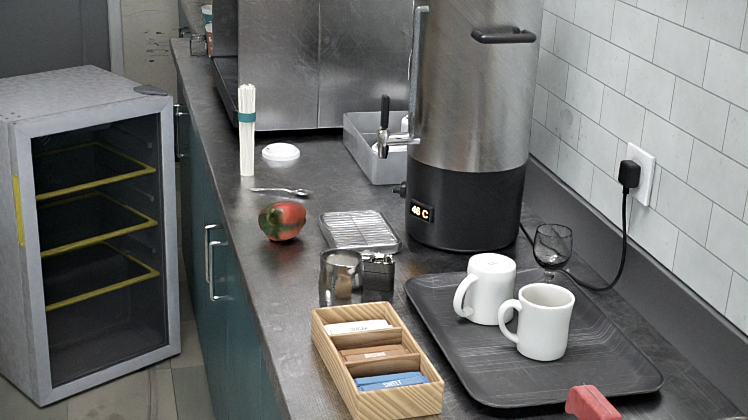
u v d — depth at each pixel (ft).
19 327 9.593
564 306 4.978
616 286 5.868
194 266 10.453
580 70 6.248
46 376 9.627
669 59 5.257
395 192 6.581
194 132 9.517
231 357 7.425
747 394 4.693
